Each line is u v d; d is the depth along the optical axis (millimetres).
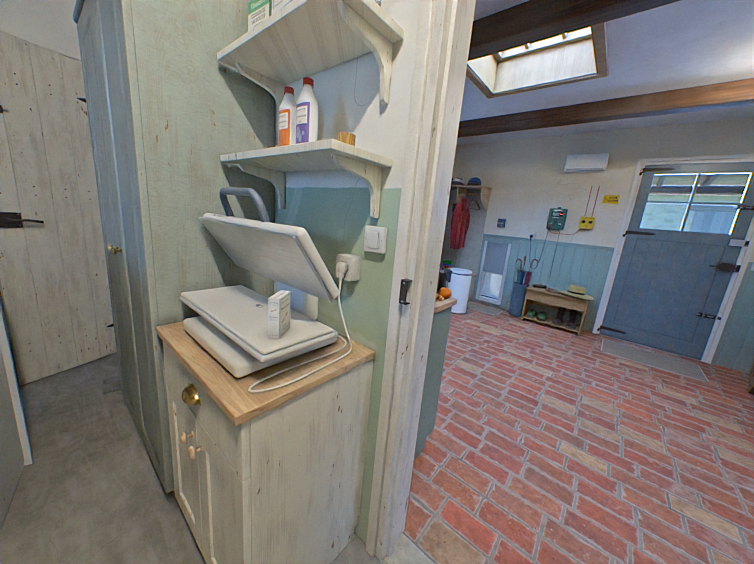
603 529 1229
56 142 1755
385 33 732
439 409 1909
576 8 1425
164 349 988
